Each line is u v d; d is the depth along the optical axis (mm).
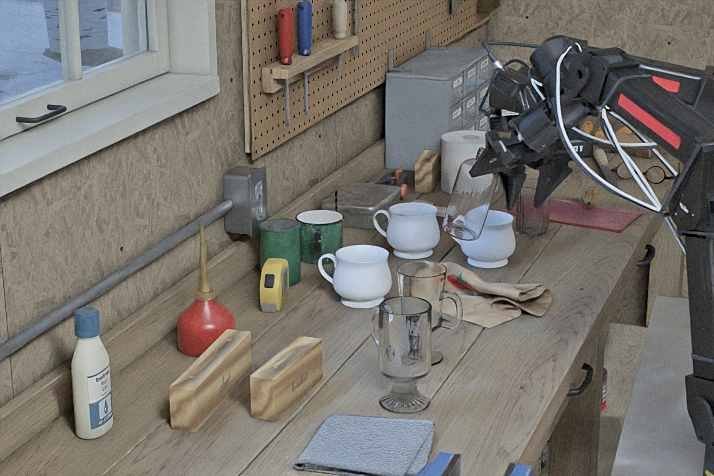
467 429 1919
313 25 2701
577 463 2748
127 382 2073
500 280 2485
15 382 1888
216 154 2409
